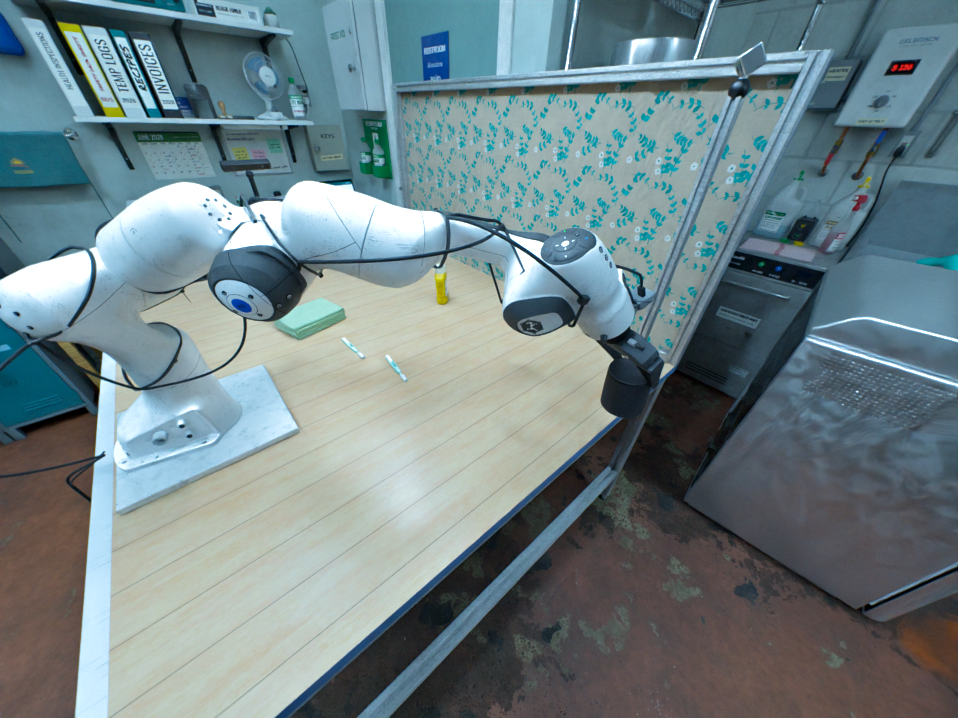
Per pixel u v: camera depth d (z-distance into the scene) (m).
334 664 0.436
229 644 0.449
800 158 1.807
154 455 0.658
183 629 0.461
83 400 1.705
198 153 1.867
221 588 0.501
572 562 1.242
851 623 1.114
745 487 1.202
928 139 1.493
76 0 1.279
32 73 1.432
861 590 1.075
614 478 1.332
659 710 0.936
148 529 0.568
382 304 1.264
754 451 1.128
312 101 2.087
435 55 1.400
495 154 1.236
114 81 1.421
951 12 1.346
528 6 1.041
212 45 1.718
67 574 1.164
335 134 2.195
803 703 0.956
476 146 1.292
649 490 1.495
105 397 0.825
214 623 0.467
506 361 0.990
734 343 1.869
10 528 1.284
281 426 0.740
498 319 1.195
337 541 0.561
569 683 0.975
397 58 1.592
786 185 1.885
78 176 1.584
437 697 0.944
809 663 1.028
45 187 1.592
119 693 0.409
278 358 0.970
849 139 1.657
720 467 1.237
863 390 0.871
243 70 1.704
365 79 1.687
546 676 0.986
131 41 1.437
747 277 1.710
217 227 0.430
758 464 1.137
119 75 1.422
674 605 1.141
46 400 1.612
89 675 0.423
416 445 0.728
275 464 0.679
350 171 2.415
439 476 0.667
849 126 1.592
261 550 0.546
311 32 1.936
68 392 1.650
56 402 1.636
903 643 1.075
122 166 1.715
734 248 0.789
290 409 0.805
